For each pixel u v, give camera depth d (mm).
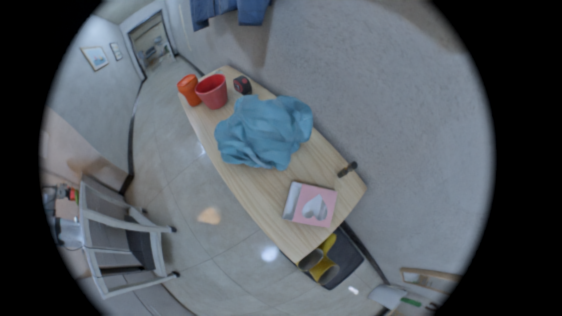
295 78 326
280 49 275
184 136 943
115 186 570
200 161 859
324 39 161
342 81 216
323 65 223
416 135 110
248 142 248
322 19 113
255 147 248
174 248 611
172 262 552
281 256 629
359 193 313
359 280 445
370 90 170
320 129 391
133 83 1130
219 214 730
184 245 633
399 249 199
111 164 457
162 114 1076
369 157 274
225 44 437
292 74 323
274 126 222
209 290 483
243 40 340
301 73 295
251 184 334
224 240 669
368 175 307
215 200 762
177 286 429
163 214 708
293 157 358
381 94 152
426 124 71
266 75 419
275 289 521
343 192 318
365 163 298
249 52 379
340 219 291
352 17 59
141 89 1558
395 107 136
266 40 277
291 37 215
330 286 482
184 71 1421
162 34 1883
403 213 195
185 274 522
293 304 435
